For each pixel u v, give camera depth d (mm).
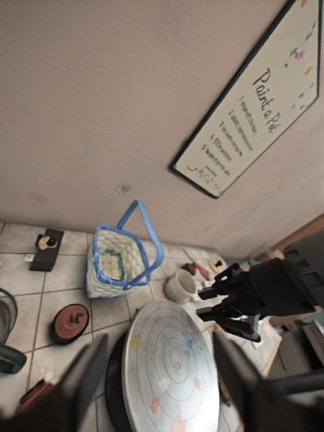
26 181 319
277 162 625
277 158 604
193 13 238
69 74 234
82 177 358
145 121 323
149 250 634
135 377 207
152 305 307
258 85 351
